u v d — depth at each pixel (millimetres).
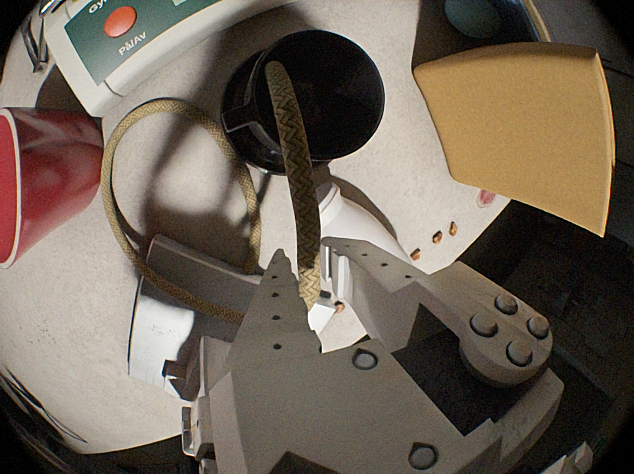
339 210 162
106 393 177
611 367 512
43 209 62
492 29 132
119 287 156
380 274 74
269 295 68
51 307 129
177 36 89
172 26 82
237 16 103
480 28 136
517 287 1825
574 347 998
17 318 102
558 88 67
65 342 143
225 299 175
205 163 154
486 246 1779
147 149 136
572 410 1438
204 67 130
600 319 861
